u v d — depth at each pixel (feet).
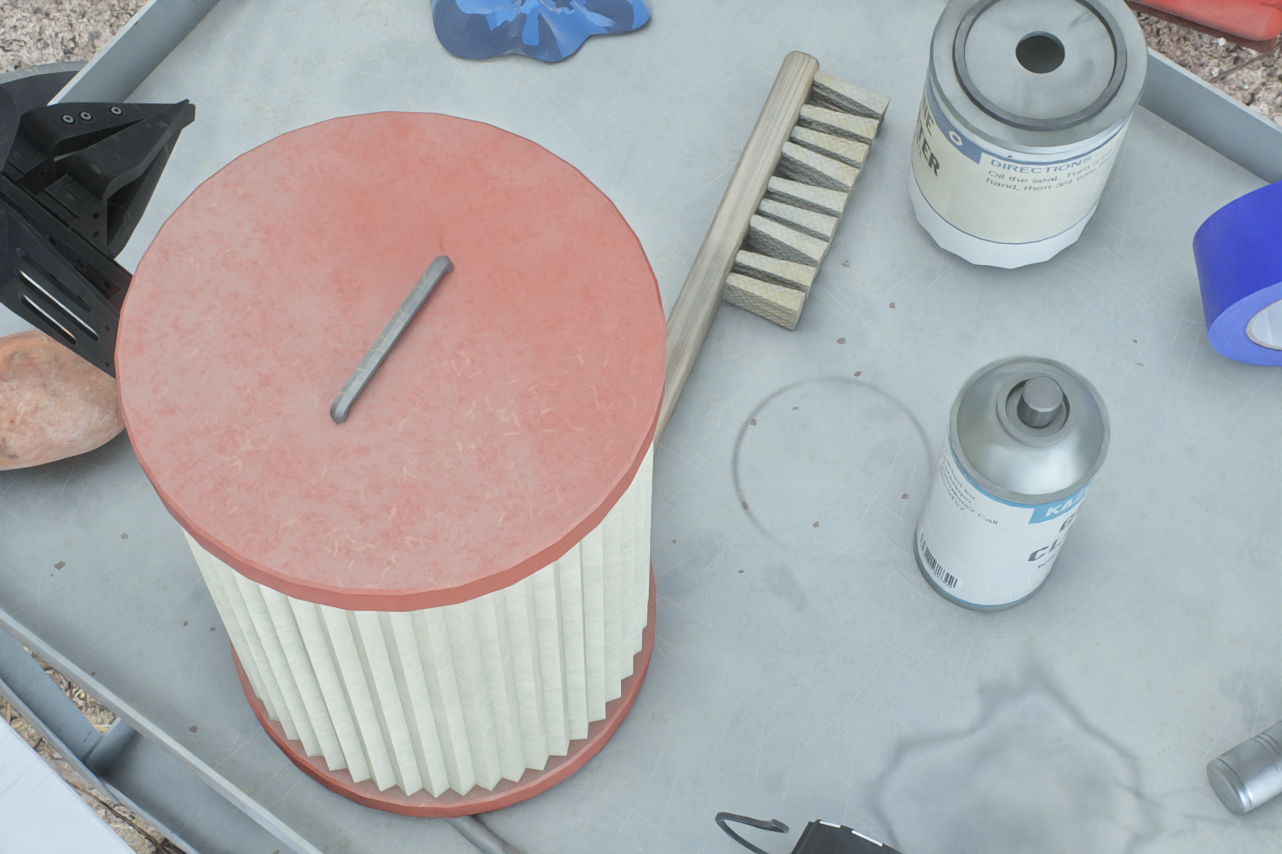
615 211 2.920
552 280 2.880
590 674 3.377
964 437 3.274
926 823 3.613
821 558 3.764
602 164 4.018
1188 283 3.930
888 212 3.981
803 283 3.834
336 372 2.827
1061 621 3.725
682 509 3.796
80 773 5.806
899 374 3.876
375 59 4.093
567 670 3.274
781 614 3.732
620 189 4.001
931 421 3.846
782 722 3.670
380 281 2.877
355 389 2.789
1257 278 3.588
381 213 2.915
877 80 4.071
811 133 3.931
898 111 4.049
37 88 6.851
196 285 2.872
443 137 2.960
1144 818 3.614
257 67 4.089
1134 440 3.832
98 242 3.258
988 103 3.532
